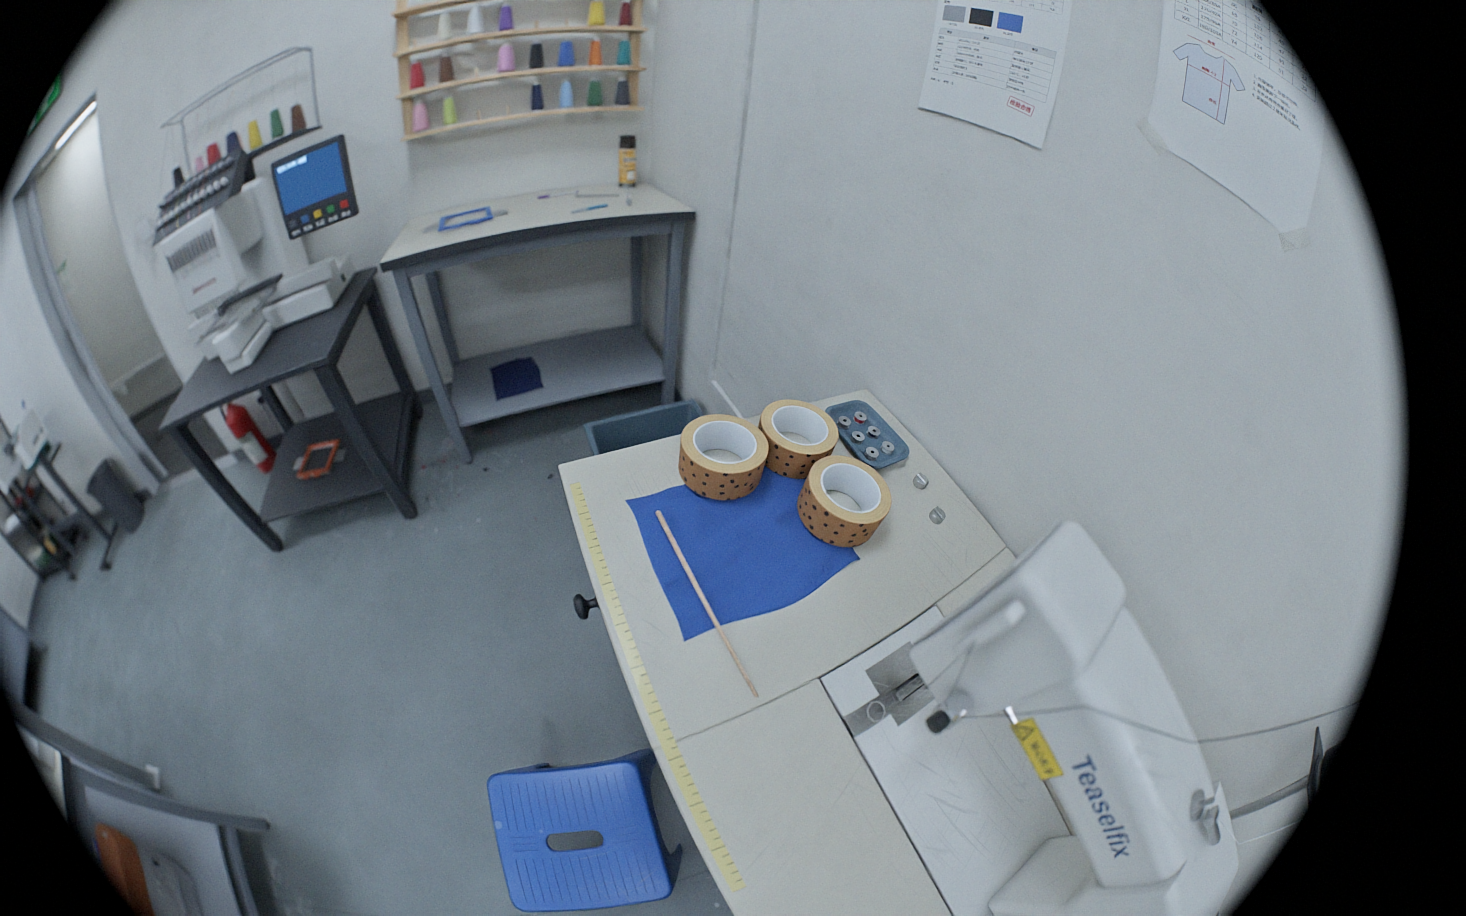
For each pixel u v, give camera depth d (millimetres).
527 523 1343
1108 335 297
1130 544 298
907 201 516
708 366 1398
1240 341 134
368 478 1208
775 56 621
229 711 617
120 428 808
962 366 521
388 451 1302
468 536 1282
